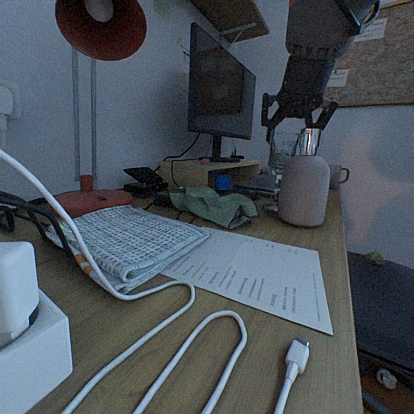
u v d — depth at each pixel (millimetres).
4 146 376
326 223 416
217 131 751
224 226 363
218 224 374
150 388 118
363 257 772
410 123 864
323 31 275
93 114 443
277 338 157
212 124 716
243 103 902
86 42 366
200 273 231
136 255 235
